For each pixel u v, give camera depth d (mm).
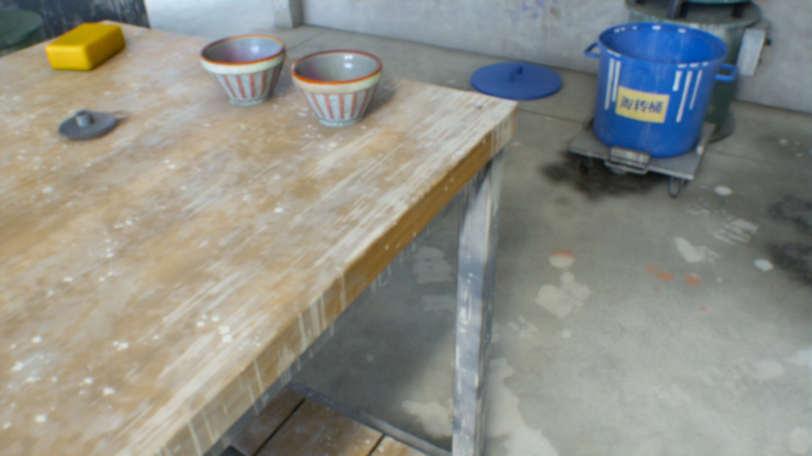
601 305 1730
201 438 407
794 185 2191
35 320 464
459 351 938
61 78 842
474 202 788
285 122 716
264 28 3666
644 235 1980
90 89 809
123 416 392
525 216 2078
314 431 1153
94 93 798
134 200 593
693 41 2153
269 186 607
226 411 422
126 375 419
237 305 473
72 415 394
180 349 438
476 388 961
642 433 1395
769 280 1793
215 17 3862
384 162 638
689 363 1554
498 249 1941
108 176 630
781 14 2512
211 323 458
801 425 1397
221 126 712
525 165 2341
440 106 739
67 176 632
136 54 906
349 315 564
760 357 1562
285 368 470
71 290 491
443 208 678
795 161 2322
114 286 493
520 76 2940
